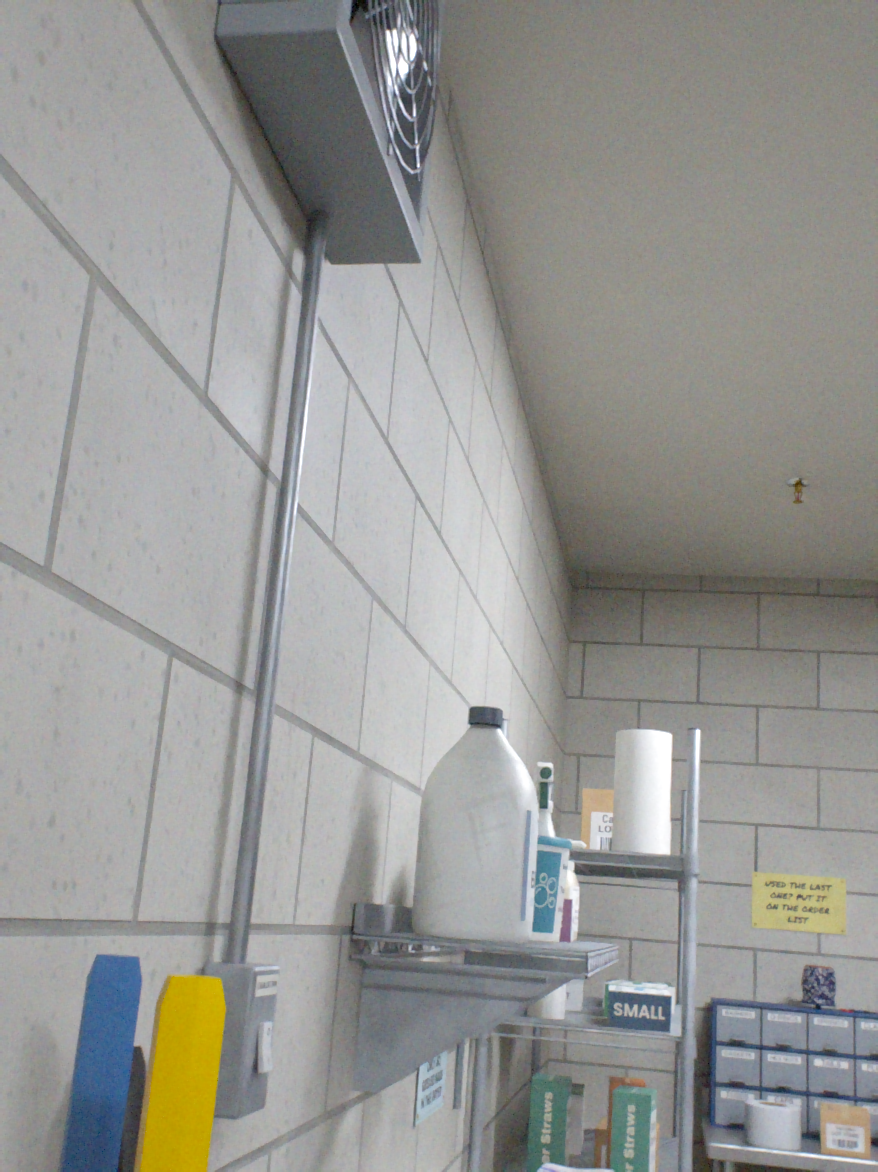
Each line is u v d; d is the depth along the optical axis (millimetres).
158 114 906
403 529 1752
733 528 4020
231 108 1049
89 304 809
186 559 981
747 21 1803
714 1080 3877
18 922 745
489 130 2093
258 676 1159
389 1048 1554
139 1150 539
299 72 1036
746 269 2463
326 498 1365
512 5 1806
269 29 993
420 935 1574
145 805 918
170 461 944
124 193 855
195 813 1015
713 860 4302
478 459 2386
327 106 1077
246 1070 1013
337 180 1184
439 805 1584
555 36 1862
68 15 773
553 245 2430
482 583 2481
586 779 4445
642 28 1832
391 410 1658
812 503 3737
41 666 762
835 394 2989
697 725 4429
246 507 1113
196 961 1028
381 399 1601
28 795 751
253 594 1138
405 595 1778
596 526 4107
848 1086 3807
